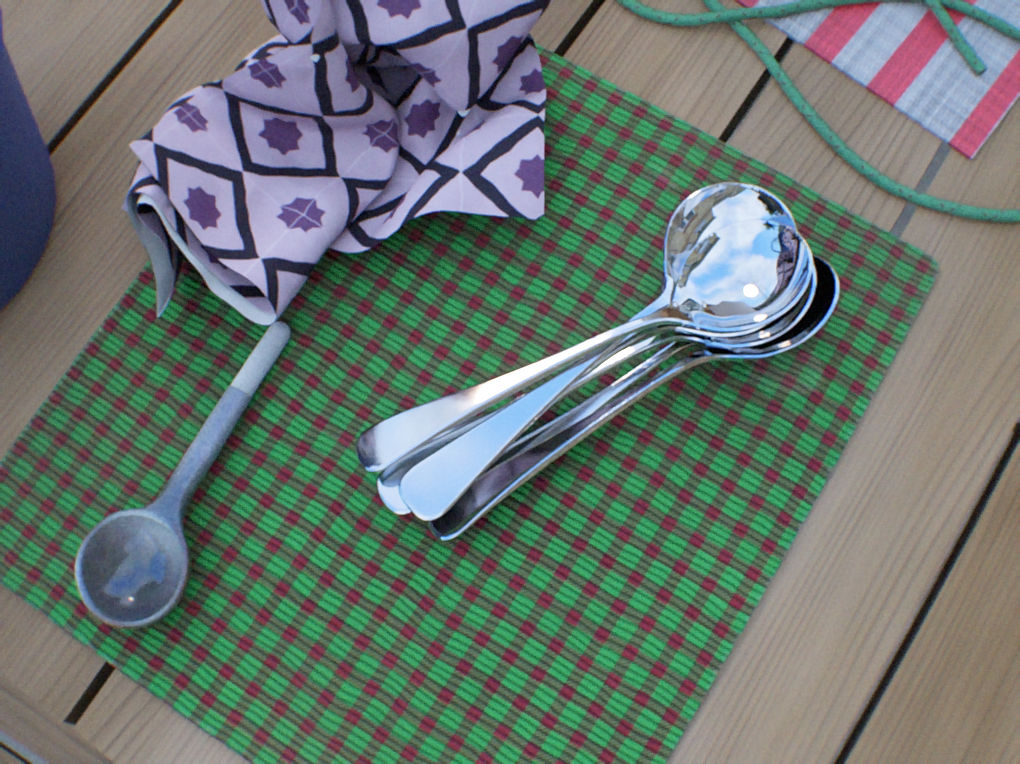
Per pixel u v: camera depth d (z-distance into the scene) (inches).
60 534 19.67
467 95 20.69
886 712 18.67
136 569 19.14
